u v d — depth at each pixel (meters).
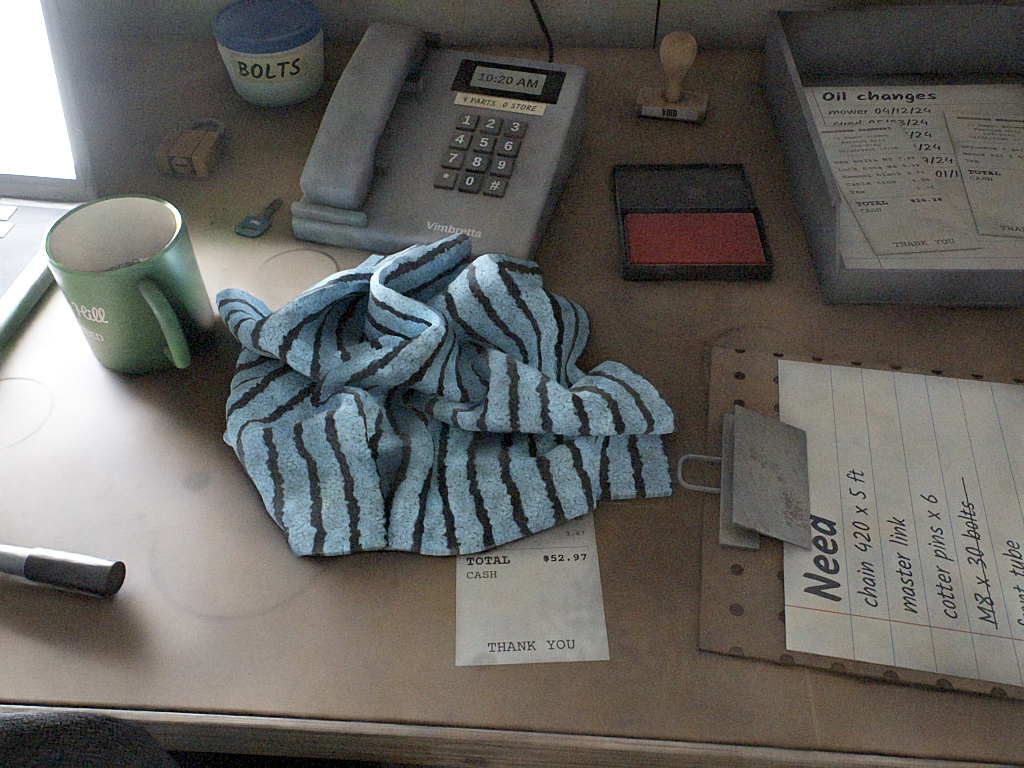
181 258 0.604
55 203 0.749
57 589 0.515
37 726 0.308
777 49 0.834
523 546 0.538
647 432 0.568
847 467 0.570
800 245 0.726
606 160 0.811
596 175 0.796
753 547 0.528
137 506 0.562
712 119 0.854
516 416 0.559
